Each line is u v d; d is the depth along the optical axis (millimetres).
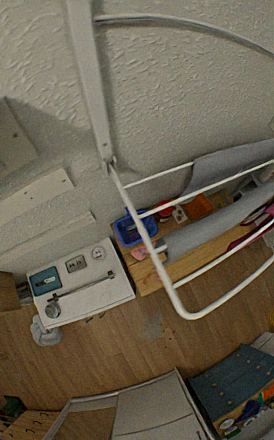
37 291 837
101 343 1459
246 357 1061
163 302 1598
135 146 393
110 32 122
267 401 456
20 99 164
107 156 345
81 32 97
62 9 62
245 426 378
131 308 1585
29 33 77
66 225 569
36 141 252
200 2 69
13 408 867
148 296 1623
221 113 371
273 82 256
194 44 162
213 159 362
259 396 510
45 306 812
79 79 179
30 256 701
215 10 80
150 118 323
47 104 199
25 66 121
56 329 1383
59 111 222
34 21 62
